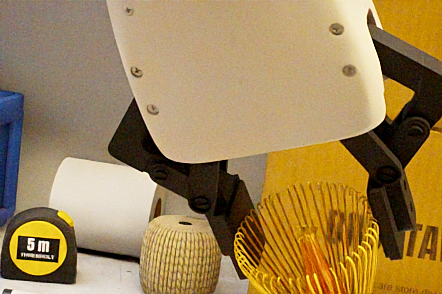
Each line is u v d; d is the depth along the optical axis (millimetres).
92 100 1039
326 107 362
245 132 376
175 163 417
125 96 1031
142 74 375
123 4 356
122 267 942
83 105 1042
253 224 439
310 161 711
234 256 422
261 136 376
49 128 1054
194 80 365
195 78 365
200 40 354
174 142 388
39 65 1044
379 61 363
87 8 1023
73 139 1051
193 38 354
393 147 381
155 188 941
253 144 380
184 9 348
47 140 1057
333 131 369
